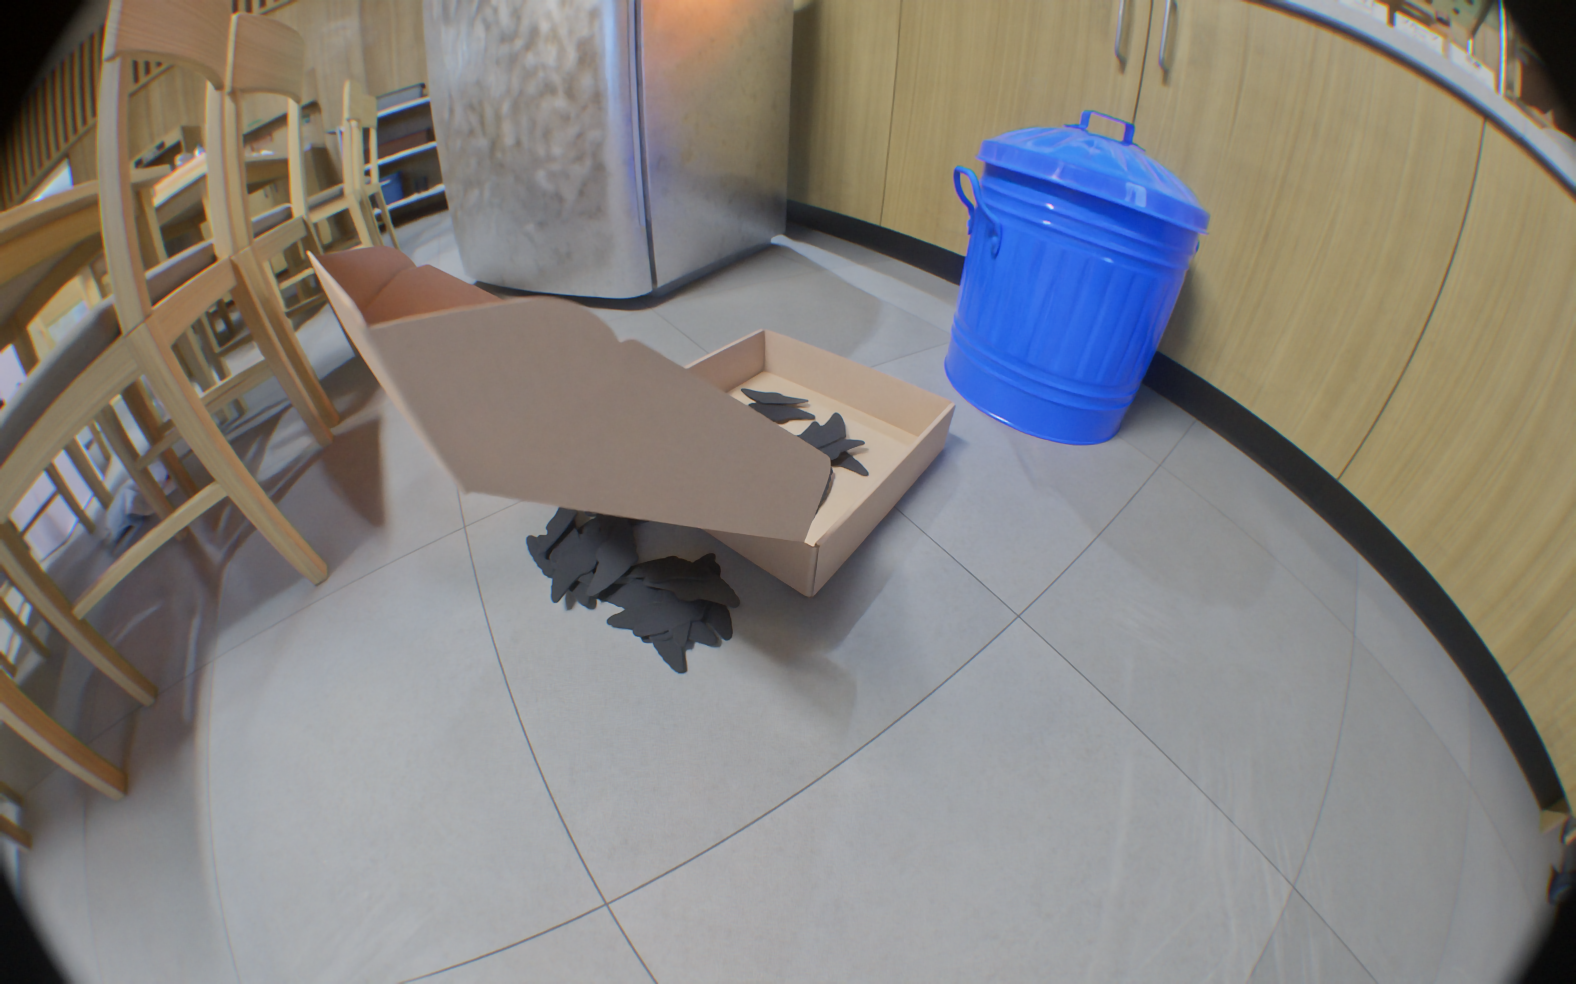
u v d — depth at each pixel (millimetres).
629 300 1002
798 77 1101
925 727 380
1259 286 519
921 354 847
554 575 454
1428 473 333
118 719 189
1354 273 360
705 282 1080
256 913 155
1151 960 210
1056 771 345
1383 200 258
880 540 529
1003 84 704
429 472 585
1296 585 479
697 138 835
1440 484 313
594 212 789
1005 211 534
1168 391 811
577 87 613
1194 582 489
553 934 241
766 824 321
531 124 681
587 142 689
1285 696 363
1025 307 579
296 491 546
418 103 1891
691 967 238
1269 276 496
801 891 285
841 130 1099
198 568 409
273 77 282
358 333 109
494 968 210
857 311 974
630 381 186
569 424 170
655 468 223
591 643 425
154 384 186
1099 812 314
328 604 415
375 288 272
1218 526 562
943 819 323
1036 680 409
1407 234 246
